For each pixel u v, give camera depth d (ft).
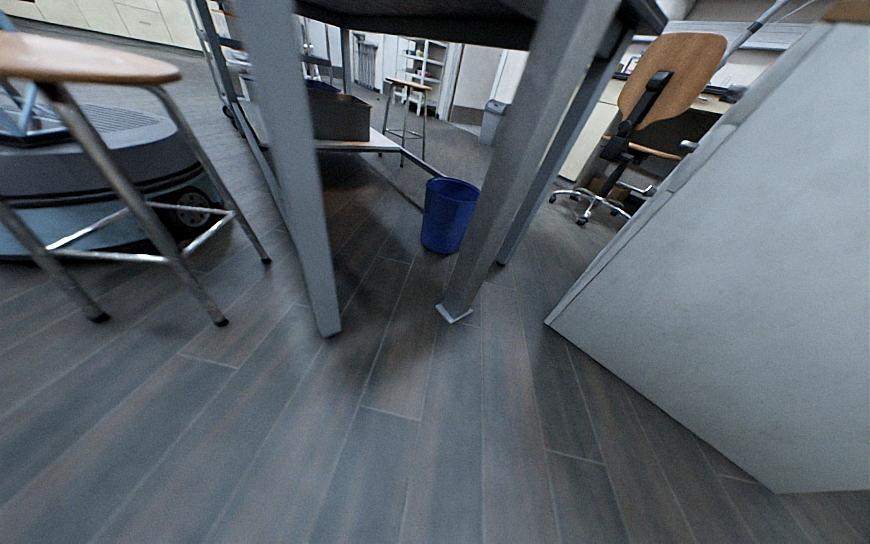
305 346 1.971
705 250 1.578
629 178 7.362
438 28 3.105
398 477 1.460
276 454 1.432
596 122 6.036
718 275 1.579
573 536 1.410
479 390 1.972
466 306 2.420
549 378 2.184
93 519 1.133
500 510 1.435
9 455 1.231
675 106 3.765
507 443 1.715
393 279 2.781
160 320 1.903
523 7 1.215
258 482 1.329
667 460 1.839
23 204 1.698
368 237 3.327
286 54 0.810
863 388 1.339
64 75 0.941
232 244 2.707
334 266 2.756
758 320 1.527
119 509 1.169
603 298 2.153
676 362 1.936
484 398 1.930
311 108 3.573
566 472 1.650
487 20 2.534
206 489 1.273
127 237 2.159
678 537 1.500
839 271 1.255
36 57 1.030
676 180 1.556
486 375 2.086
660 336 1.947
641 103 3.976
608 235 5.092
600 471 1.694
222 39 4.530
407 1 2.586
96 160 1.141
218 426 1.478
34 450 1.260
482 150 9.201
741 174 1.361
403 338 2.207
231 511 1.232
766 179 1.308
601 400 2.117
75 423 1.367
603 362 2.384
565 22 1.017
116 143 1.997
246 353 1.839
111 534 1.111
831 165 1.162
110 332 1.766
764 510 1.707
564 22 1.020
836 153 1.142
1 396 1.393
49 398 1.426
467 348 2.259
